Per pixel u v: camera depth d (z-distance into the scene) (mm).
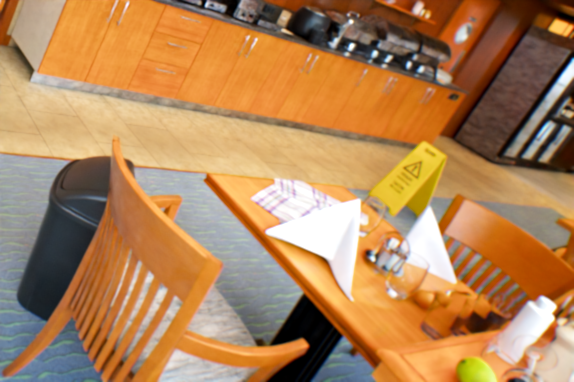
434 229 1710
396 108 5864
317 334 1697
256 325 2344
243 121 4962
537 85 7247
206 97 4619
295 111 5188
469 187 5842
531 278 1917
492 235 2069
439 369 1081
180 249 1119
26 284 1918
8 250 2188
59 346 1845
